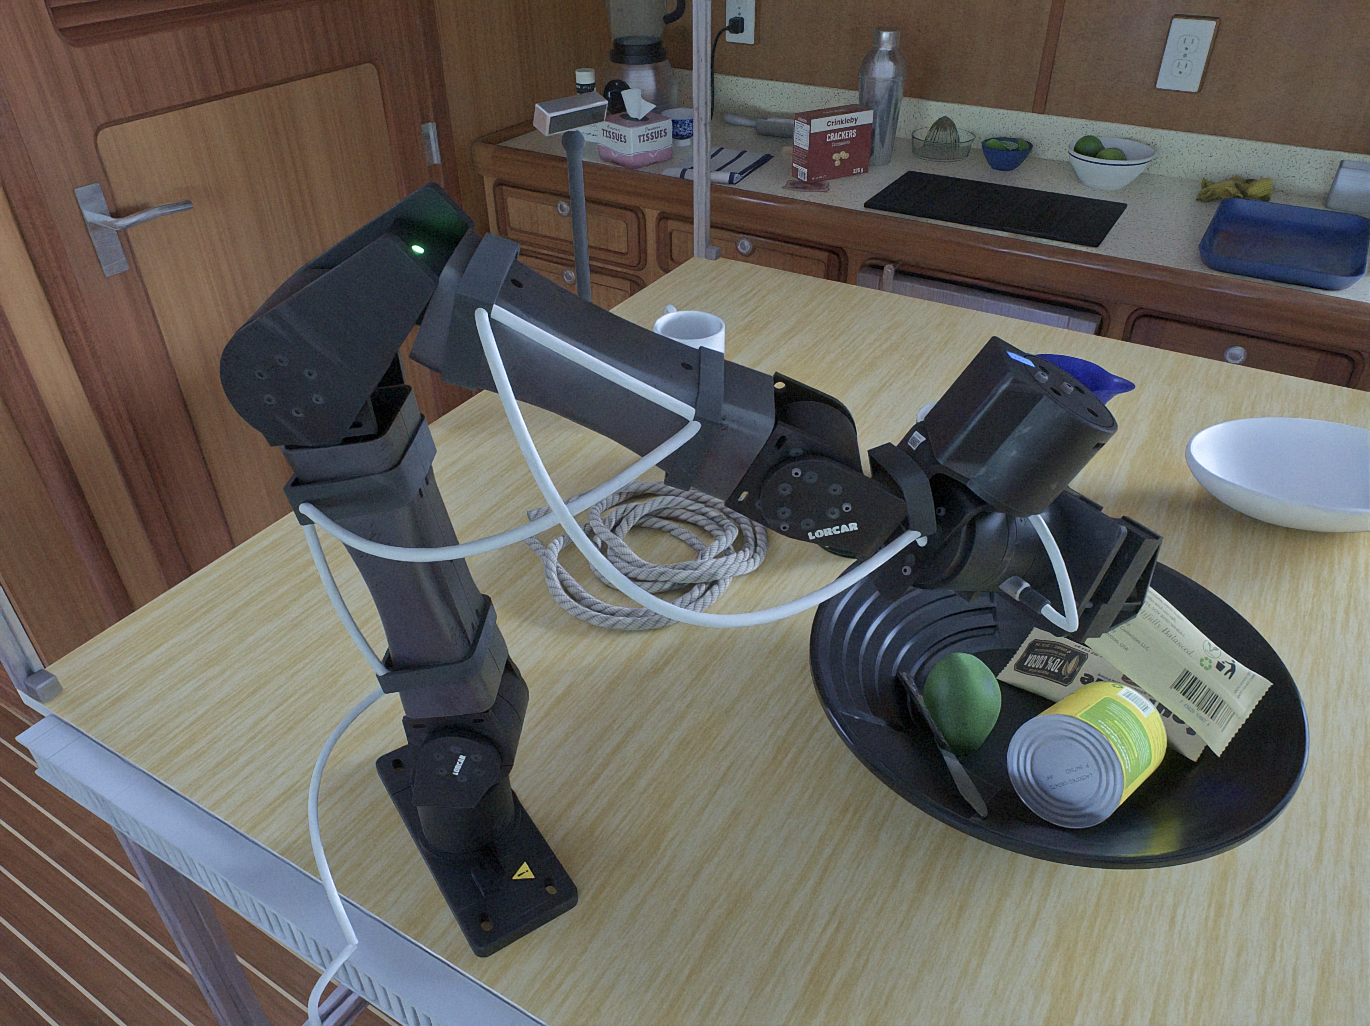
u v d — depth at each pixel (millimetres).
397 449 503
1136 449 1122
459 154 2070
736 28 2140
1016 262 1569
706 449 475
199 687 833
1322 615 892
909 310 1433
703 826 715
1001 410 471
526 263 2151
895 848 698
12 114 1345
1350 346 1380
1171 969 624
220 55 1574
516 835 698
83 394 1552
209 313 1706
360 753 773
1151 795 706
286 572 957
